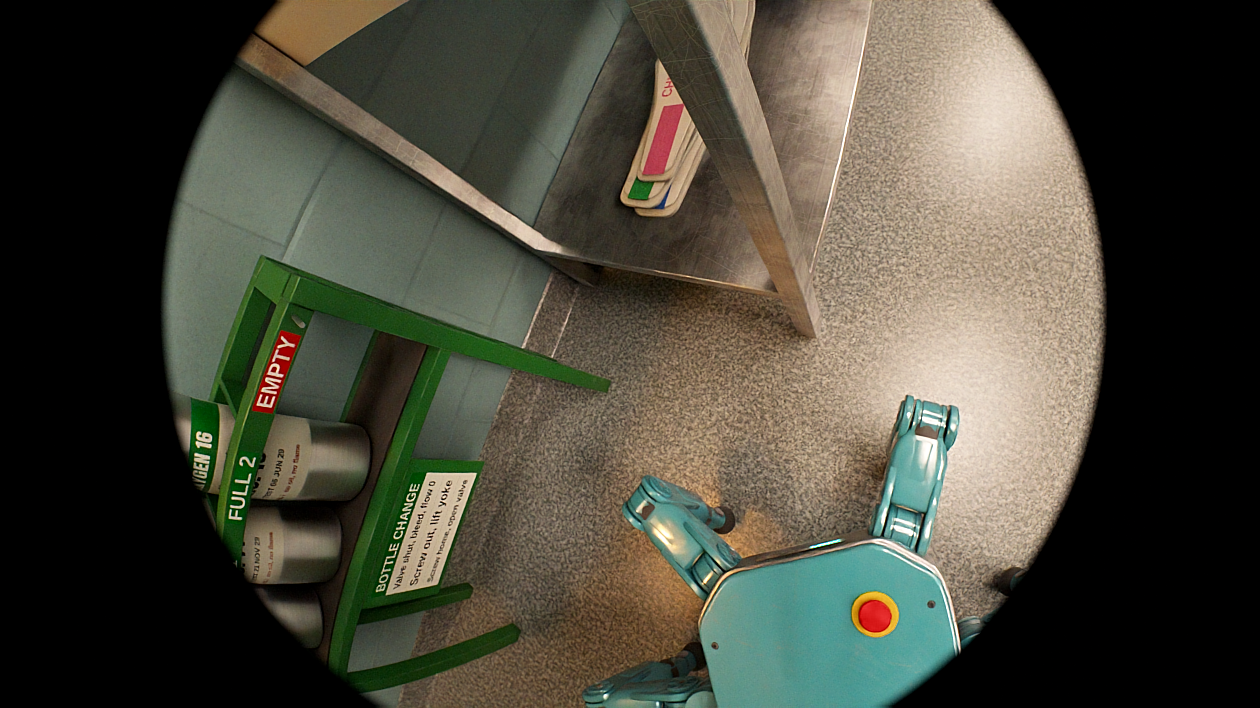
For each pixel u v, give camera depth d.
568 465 0.908
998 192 0.660
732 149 0.296
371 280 0.641
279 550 0.447
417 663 0.619
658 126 0.739
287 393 0.563
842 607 0.391
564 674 0.756
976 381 0.601
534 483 0.935
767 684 0.396
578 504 0.866
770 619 0.419
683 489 0.624
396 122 0.617
